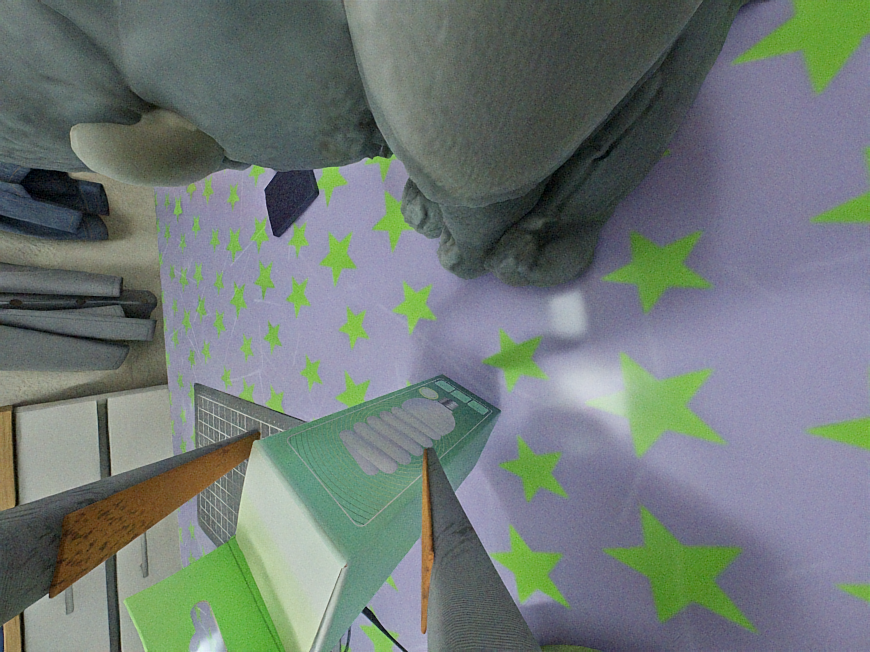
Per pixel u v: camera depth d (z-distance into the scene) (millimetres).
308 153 67
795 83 121
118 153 55
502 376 198
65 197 804
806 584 123
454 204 76
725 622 138
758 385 129
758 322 129
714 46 94
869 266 112
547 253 129
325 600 78
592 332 166
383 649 272
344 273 291
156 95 55
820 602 121
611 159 106
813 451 121
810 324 121
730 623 137
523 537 192
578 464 172
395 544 106
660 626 152
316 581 81
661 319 148
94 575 674
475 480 212
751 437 131
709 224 137
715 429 138
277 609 93
